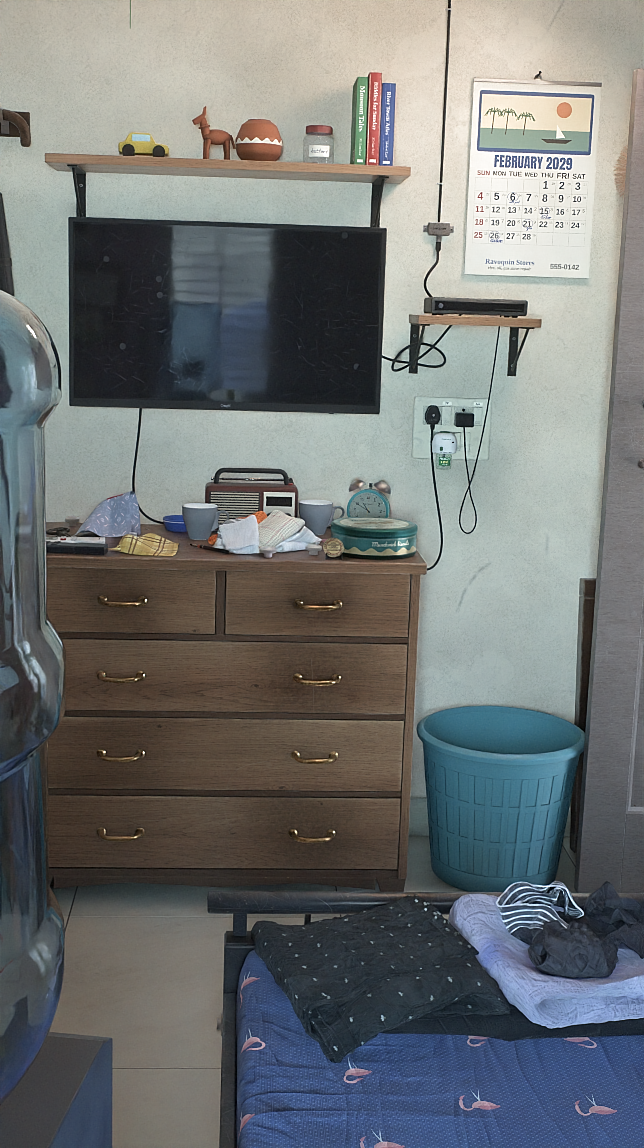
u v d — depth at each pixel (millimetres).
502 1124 1465
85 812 2961
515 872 3100
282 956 1720
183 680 2915
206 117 3106
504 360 3254
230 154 3125
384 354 3235
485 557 3346
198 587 2876
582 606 3334
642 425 2921
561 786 3091
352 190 3156
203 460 3260
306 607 2855
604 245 3213
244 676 2920
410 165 3152
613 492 2946
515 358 3201
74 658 2892
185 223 3073
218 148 3121
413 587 2903
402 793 2993
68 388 3208
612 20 3114
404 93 3120
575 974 1666
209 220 3151
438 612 3367
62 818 2960
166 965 2747
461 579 3354
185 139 3113
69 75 3072
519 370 3260
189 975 2709
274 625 2902
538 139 3145
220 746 2948
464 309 3028
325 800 2986
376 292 3127
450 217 3181
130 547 2872
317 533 3181
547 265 3200
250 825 2988
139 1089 2311
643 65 3138
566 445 3303
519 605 3375
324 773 2974
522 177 3159
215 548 2926
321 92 3109
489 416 3270
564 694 3428
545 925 1725
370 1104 1493
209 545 3003
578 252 3199
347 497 3297
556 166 3159
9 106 3077
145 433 3239
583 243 3195
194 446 3252
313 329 3135
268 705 2936
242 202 3147
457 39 3103
